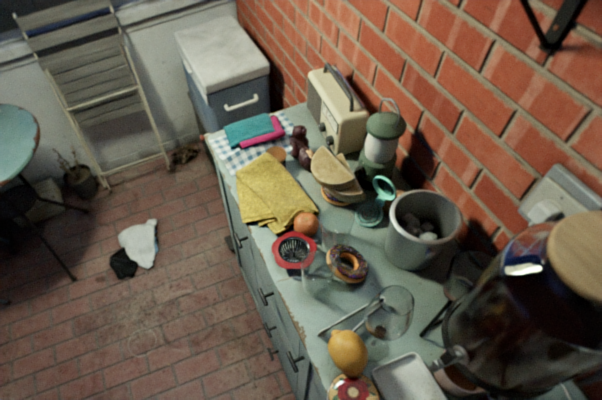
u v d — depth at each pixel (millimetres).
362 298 884
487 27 662
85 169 2264
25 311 1971
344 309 875
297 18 1329
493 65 676
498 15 635
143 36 1878
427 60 821
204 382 1690
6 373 1807
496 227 803
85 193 2274
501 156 728
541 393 607
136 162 2211
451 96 797
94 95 1926
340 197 956
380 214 973
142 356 1781
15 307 1989
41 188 2253
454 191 887
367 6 947
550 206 630
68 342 1856
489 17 651
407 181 1057
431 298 866
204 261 2013
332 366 812
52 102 1974
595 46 520
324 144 1147
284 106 1771
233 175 1119
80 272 2059
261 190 1033
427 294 872
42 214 2242
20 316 1959
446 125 836
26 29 1654
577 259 425
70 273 2006
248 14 1794
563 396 737
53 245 2174
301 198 1023
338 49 1146
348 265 931
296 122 1209
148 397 1683
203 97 1626
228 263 1993
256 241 995
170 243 2095
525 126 659
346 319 850
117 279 2011
